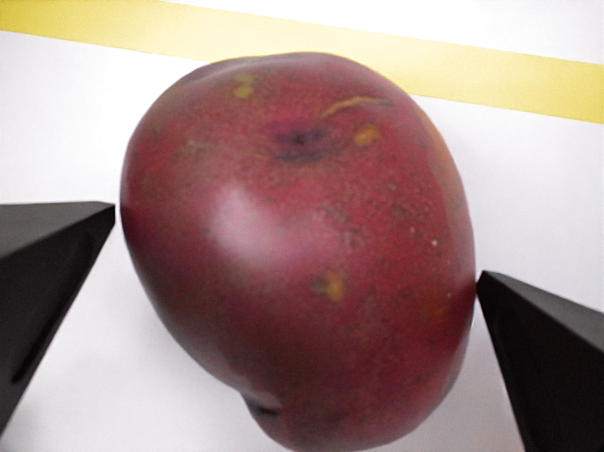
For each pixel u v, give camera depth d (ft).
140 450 0.459
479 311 0.455
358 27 0.502
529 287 0.324
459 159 0.476
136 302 0.478
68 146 0.506
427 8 0.500
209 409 0.459
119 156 0.501
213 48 0.509
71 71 0.518
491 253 0.461
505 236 0.463
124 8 0.523
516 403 0.282
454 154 0.477
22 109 0.516
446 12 0.498
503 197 0.468
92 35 0.521
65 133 0.508
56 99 0.514
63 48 0.522
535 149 0.472
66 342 0.478
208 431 0.457
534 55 0.484
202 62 0.509
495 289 0.330
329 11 0.507
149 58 0.514
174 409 0.462
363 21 0.503
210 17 0.514
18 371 0.231
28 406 0.472
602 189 0.462
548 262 0.456
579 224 0.459
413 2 0.502
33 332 0.240
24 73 0.521
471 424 0.442
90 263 0.298
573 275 0.453
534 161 0.470
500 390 0.444
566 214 0.461
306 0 0.510
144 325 0.475
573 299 0.450
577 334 0.242
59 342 0.478
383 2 0.504
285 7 0.511
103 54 0.518
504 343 0.311
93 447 0.462
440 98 0.485
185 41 0.513
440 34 0.495
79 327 0.479
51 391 0.472
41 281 0.232
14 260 0.202
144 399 0.465
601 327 0.262
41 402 0.471
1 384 0.211
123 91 0.510
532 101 0.478
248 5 0.514
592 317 0.279
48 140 0.509
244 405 0.458
